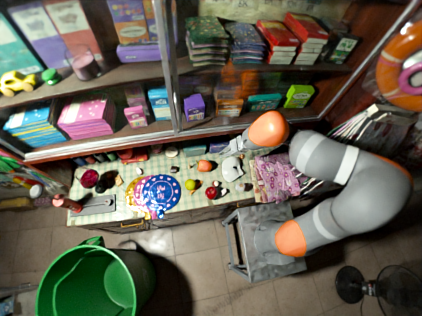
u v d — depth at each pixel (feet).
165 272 5.100
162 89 2.226
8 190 4.617
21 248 4.996
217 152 3.918
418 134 2.482
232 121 2.737
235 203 3.827
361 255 5.440
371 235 5.780
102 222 3.114
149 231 5.657
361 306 4.645
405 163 3.157
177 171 3.682
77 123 2.167
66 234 5.374
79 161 3.455
